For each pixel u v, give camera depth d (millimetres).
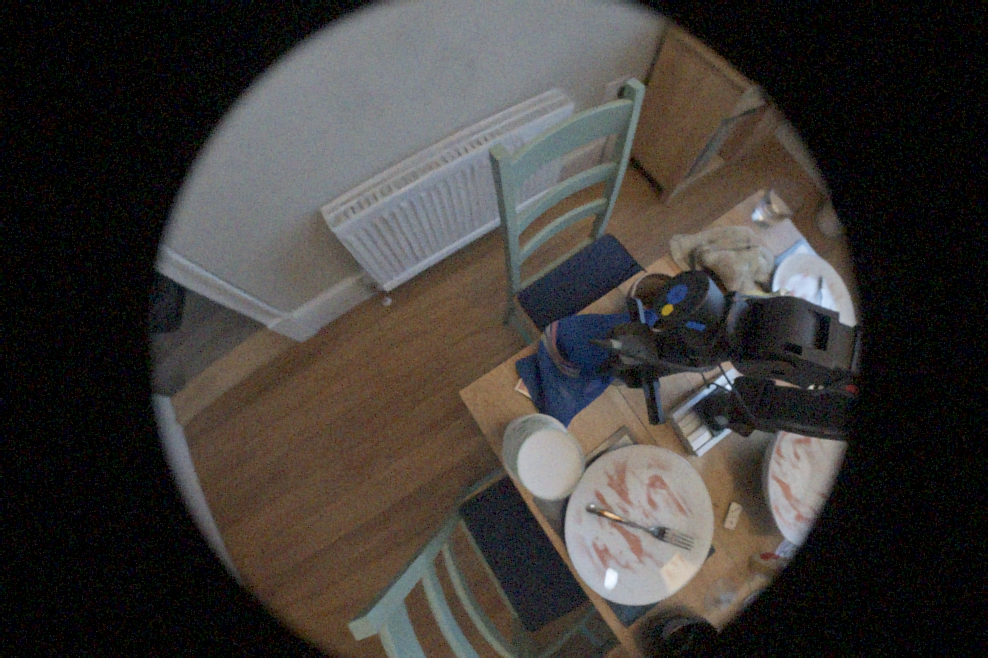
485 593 1143
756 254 585
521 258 819
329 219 880
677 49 984
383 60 662
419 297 1452
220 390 1345
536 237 821
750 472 542
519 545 754
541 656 920
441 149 950
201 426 1306
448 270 1484
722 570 499
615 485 533
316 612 1111
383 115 791
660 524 515
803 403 357
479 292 1455
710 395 545
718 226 674
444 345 1394
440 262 1495
